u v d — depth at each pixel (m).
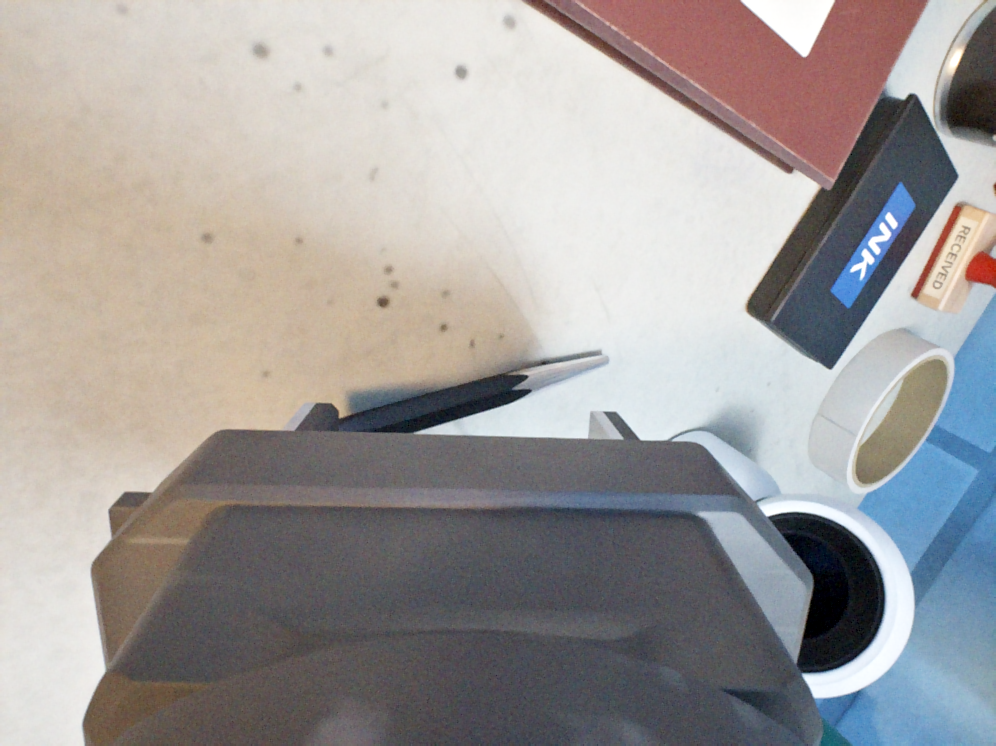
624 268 0.256
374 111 0.182
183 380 0.186
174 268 0.172
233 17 0.155
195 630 0.086
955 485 0.444
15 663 0.196
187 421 0.192
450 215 0.207
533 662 0.056
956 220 0.364
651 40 0.192
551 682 0.055
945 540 0.443
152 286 0.171
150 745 0.056
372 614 0.091
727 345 0.312
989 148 0.360
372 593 0.095
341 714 0.051
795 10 0.215
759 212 0.283
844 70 0.240
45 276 0.158
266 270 0.185
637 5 0.184
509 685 0.054
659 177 0.245
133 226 0.163
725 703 0.060
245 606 0.091
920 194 0.309
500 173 0.210
